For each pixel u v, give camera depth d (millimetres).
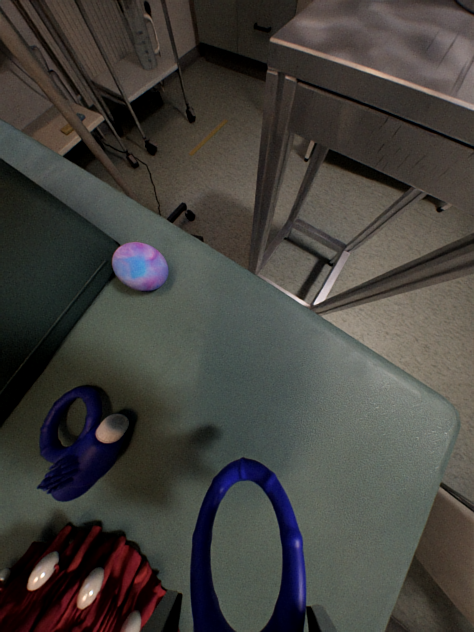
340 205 863
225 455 90
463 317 704
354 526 80
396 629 455
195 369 101
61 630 55
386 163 145
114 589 67
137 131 1058
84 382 101
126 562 74
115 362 104
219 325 107
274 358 101
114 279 118
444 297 728
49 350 100
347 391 96
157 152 1002
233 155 973
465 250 165
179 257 120
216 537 81
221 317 109
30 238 73
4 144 159
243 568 78
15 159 153
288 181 912
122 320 110
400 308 722
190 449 91
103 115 735
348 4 132
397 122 122
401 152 134
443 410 92
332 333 105
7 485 89
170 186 929
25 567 70
